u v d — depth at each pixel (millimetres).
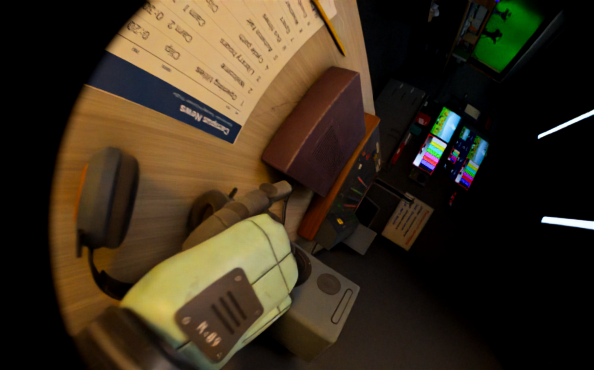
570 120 669
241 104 147
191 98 88
